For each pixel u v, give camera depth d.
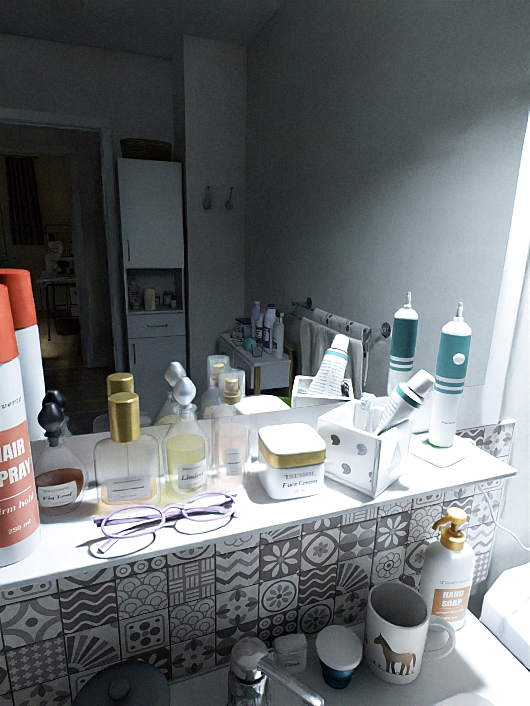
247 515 0.421
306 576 0.621
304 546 0.605
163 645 0.565
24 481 0.348
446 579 0.639
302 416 0.535
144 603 0.539
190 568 0.549
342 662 0.561
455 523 0.628
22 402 0.342
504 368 0.635
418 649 0.576
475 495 0.704
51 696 0.527
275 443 0.447
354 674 0.601
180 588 0.552
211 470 0.499
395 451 0.466
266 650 0.526
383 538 0.655
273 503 0.441
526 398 0.698
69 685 0.533
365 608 0.680
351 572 0.650
